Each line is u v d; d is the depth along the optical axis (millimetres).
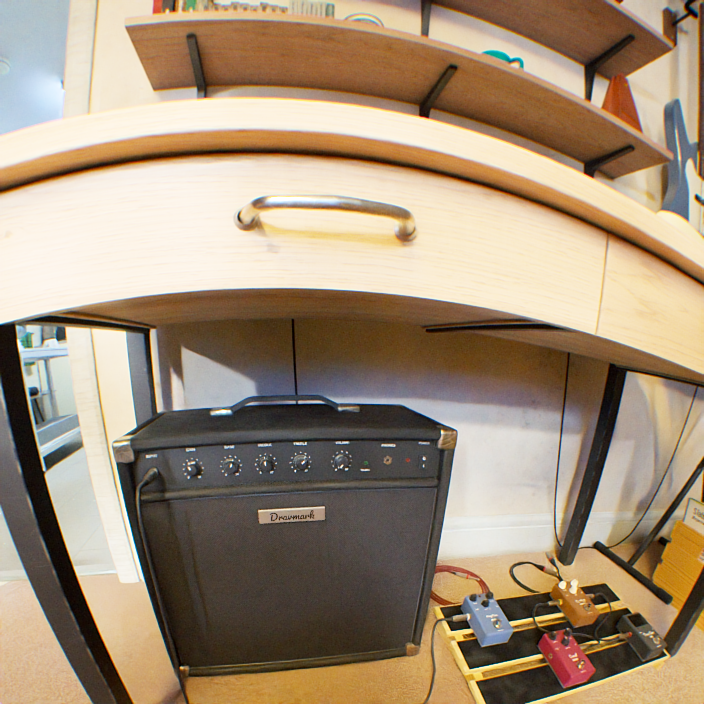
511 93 406
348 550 607
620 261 269
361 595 659
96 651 404
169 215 204
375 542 609
